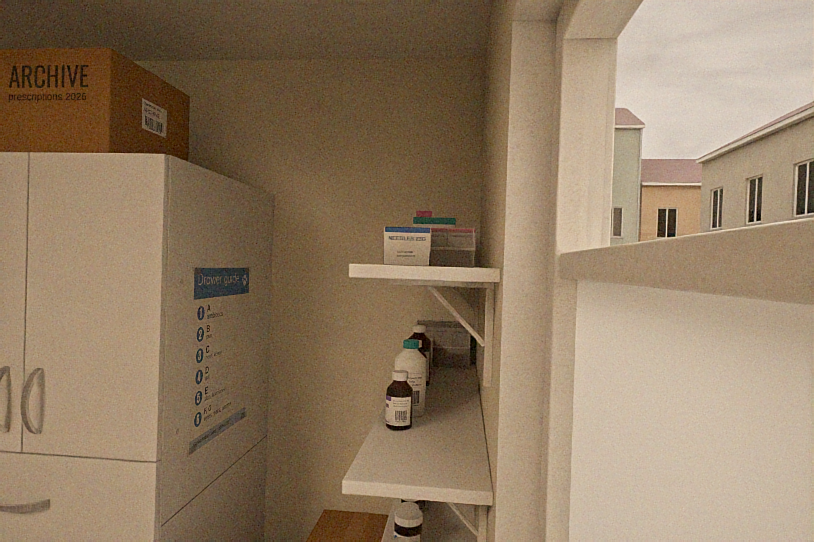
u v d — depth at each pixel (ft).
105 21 4.608
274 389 5.371
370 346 5.253
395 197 5.209
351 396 5.280
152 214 3.407
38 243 3.499
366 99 5.233
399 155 5.201
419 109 5.174
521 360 2.045
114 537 3.457
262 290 5.119
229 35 4.797
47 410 3.504
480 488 2.242
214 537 4.280
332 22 4.468
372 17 4.355
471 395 3.854
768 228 0.609
